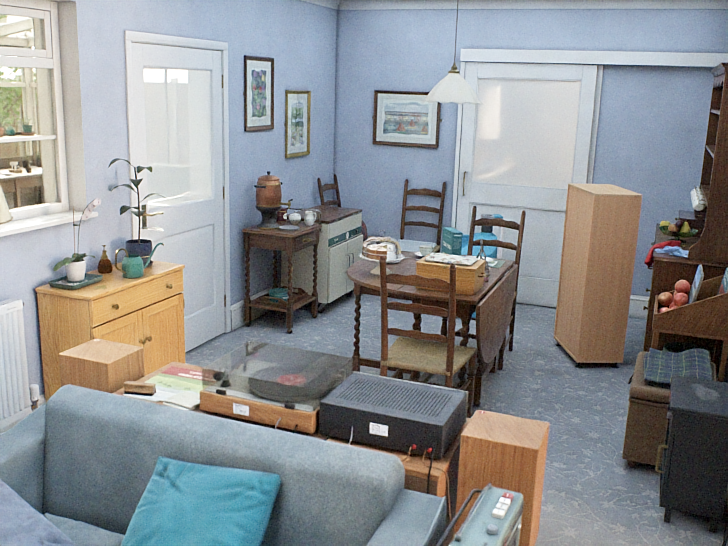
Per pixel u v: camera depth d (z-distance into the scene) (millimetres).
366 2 6606
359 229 6529
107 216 4256
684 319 4097
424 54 6547
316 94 6562
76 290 3749
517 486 2237
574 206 5212
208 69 5014
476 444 2259
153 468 2302
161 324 4223
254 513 2056
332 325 5861
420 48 6549
